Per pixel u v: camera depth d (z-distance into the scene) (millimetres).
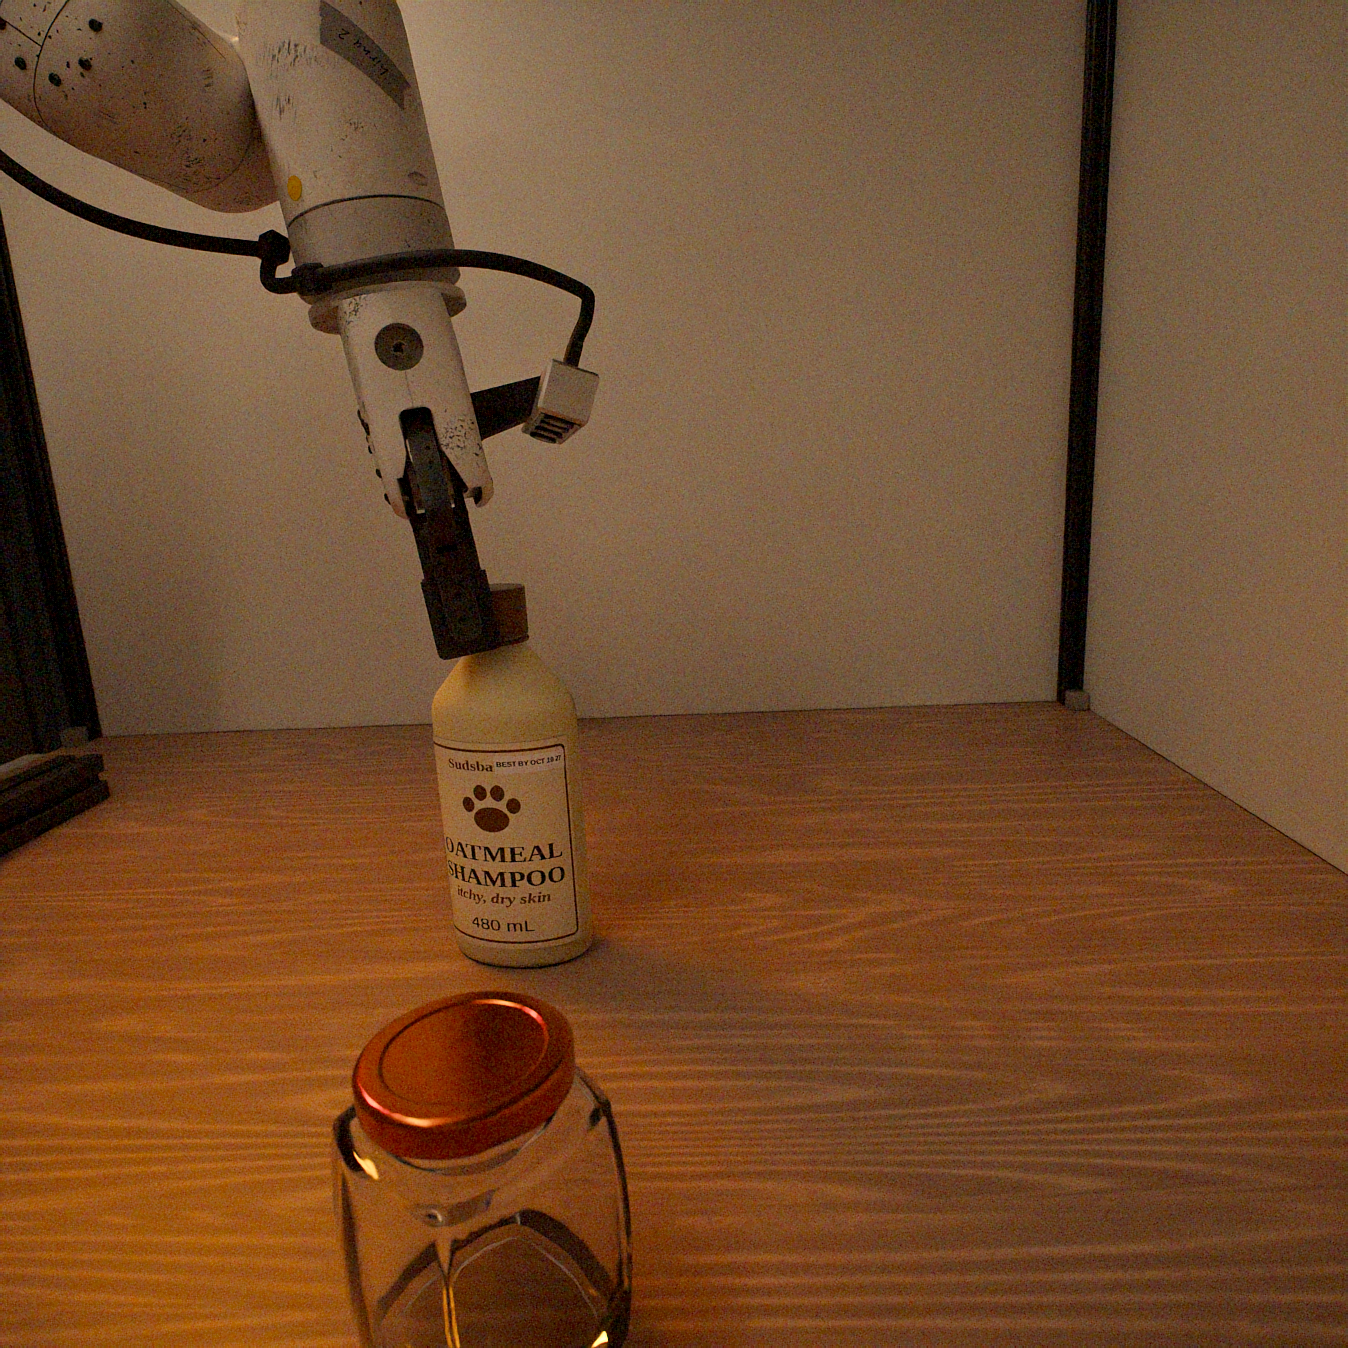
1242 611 648
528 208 872
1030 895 544
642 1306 289
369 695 984
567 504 932
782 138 851
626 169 861
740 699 971
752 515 928
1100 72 817
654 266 879
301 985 484
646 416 910
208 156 414
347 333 405
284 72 392
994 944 491
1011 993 446
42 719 2136
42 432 931
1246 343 630
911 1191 329
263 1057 425
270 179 452
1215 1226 308
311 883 608
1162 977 453
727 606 950
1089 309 861
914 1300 287
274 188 460
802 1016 436
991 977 461
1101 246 844
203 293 899
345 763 865
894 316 882
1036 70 832
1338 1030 407
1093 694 911
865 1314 283
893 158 852
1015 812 669
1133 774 735
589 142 857
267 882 613
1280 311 592
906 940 500
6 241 892
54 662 2160
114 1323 292
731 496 925
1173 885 547
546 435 485
